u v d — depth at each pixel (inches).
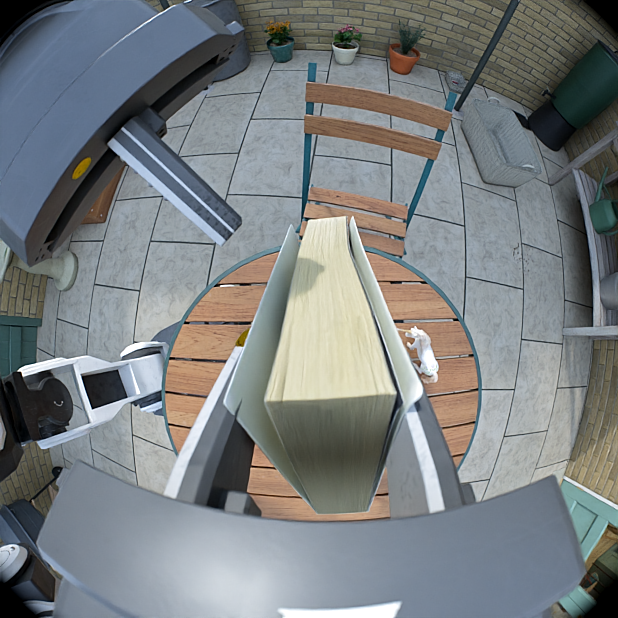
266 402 2.31
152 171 2.73
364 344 2.80
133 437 49.50
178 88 2.94
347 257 4.98
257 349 3.42
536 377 46.71
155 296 52.07
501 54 37.95
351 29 42.55
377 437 2.57
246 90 56.50
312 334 3.08
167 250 52.86
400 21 40.21
